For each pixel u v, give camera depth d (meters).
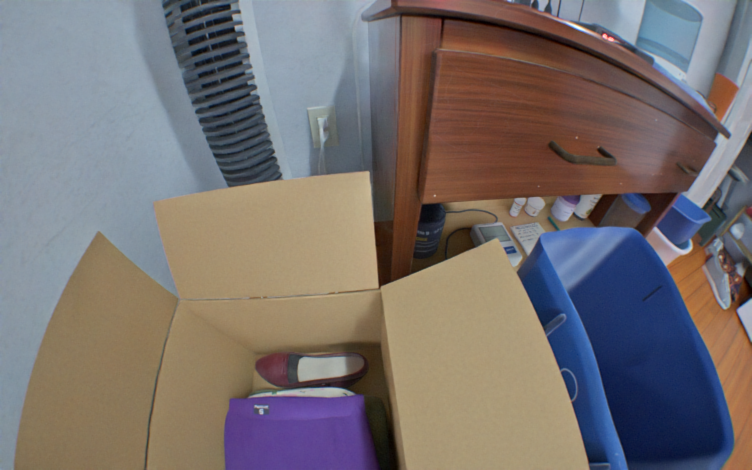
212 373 0.332
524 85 0.172
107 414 0.118
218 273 0.289
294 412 0.319
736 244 0.528
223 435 0.298
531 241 0.655
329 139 0.605
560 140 0.216
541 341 0.178
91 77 0.155
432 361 0.223
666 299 0.193
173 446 0.184
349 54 0.455
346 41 0.433
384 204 0.405
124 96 0.228
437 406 0.193
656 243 0.579
